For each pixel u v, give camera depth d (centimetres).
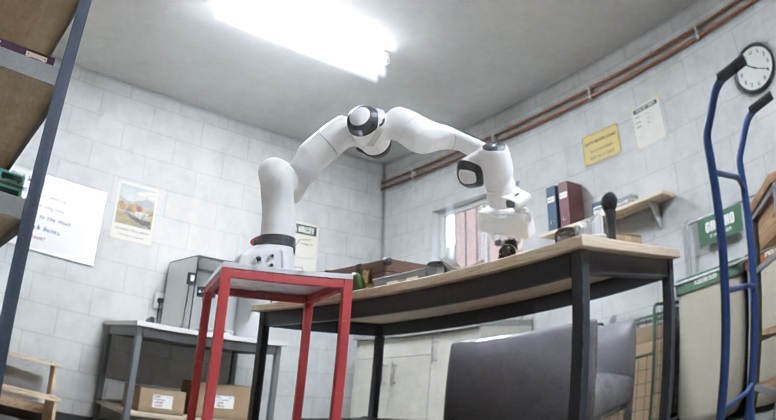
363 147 186.0
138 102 442.9
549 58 355.0
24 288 338.1
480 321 191.2
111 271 370.5
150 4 358.8
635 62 314.4
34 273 346.2
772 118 207.6
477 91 399.1
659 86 294.0
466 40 349.7
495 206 147.3
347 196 488.1
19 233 134.3
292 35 367.5
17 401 287.3
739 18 248.6
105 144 414.5
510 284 126.6
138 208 402.0
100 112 424.7
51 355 322.8
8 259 342.9
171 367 352.5
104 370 325.7
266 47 382.2
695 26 276.6
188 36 382.7
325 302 185.0
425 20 338.3
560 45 341.7
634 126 302.2
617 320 252.7
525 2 312.3
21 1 205.5
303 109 448.0
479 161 152.0
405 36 353.9
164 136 439.2
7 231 176.9
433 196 449.9
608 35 326.3
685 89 274.2
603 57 345.1
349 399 391.8
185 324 330.2
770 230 116.9
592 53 344.5
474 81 388.3
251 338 323.8
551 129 366.8
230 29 370.3
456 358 205.4
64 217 373.3
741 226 199.0
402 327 226.4
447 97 410.2
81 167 397.8
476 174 151.4
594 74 347.9
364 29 353.1
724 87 246.9
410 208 468.5
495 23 331.9
